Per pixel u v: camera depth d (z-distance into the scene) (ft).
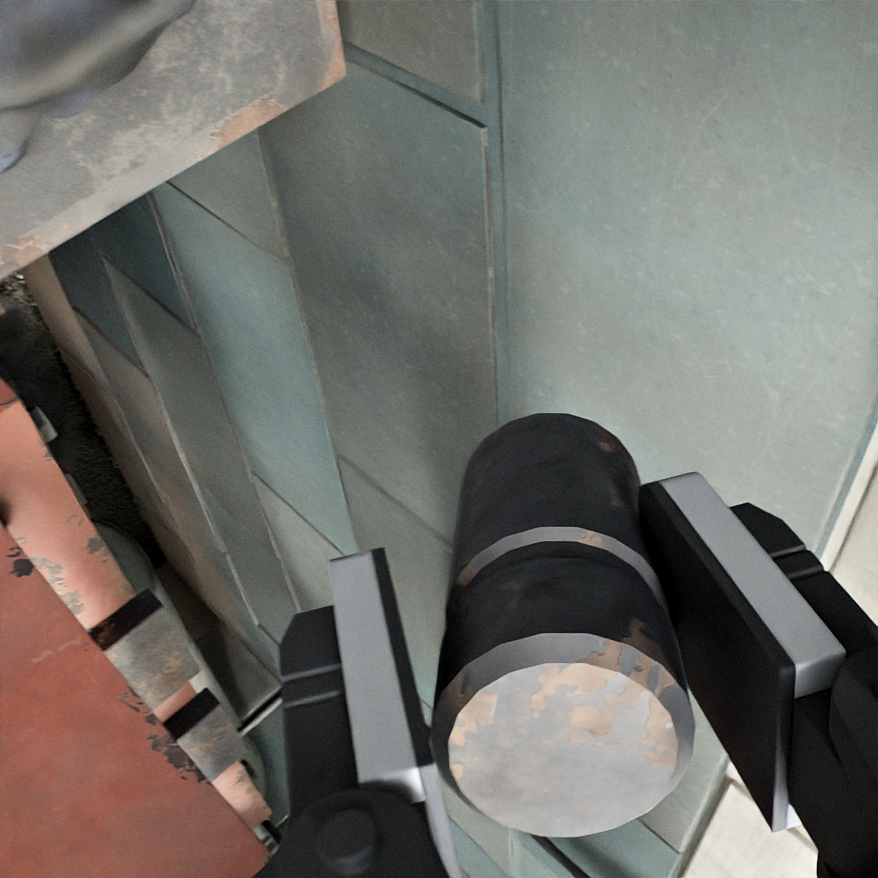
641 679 0.303
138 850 1.149
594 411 1.638
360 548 3.062
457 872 0.293
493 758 0.319
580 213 1.365
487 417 1.936
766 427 1.336
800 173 1.045
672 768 0.316
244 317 2.645
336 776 0.289
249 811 2.916
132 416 4.574
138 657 1.998
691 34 1.041
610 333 1.478
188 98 1.200
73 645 1.333
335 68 1.362
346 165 1.764
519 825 0.331
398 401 2.210
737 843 2.242
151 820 1.172
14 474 1.595
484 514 0.396
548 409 1.745
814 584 0.329
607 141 1.240
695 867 2.549
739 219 1.152
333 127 1.718
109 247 3.215
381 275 1.915
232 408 3.253
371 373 2.230
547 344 1.624
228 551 4.802
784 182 1.069
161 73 1.153
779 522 0.363
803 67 0.962
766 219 1.120
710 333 1.310
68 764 1.223
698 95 1.086
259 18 1.210
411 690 0.298
